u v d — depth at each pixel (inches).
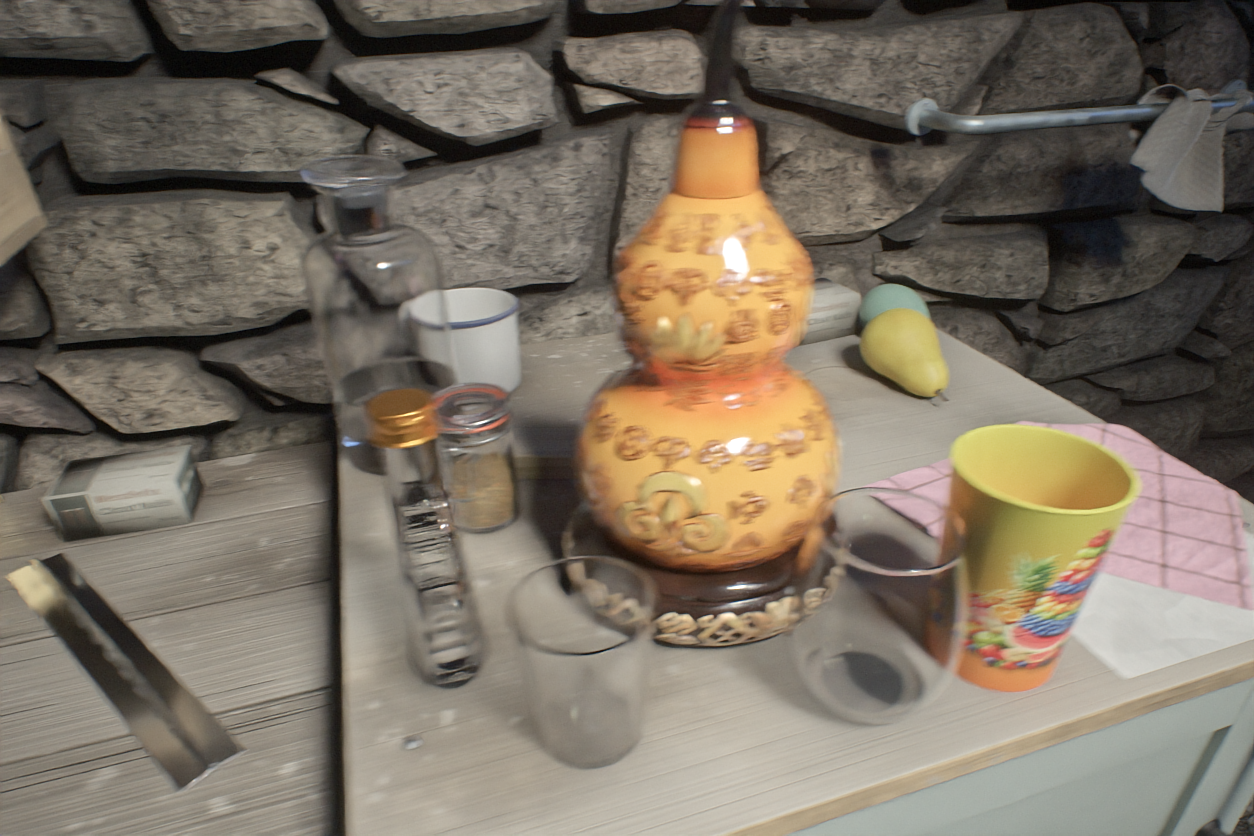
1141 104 33.89
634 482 15.90
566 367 30.53
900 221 40.41
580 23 32.67
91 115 26.80
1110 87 39.06
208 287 30.04
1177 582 19.15
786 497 15.86
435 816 14.05
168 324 30.26
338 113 30.43
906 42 34.69
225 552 25.59
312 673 21.01
